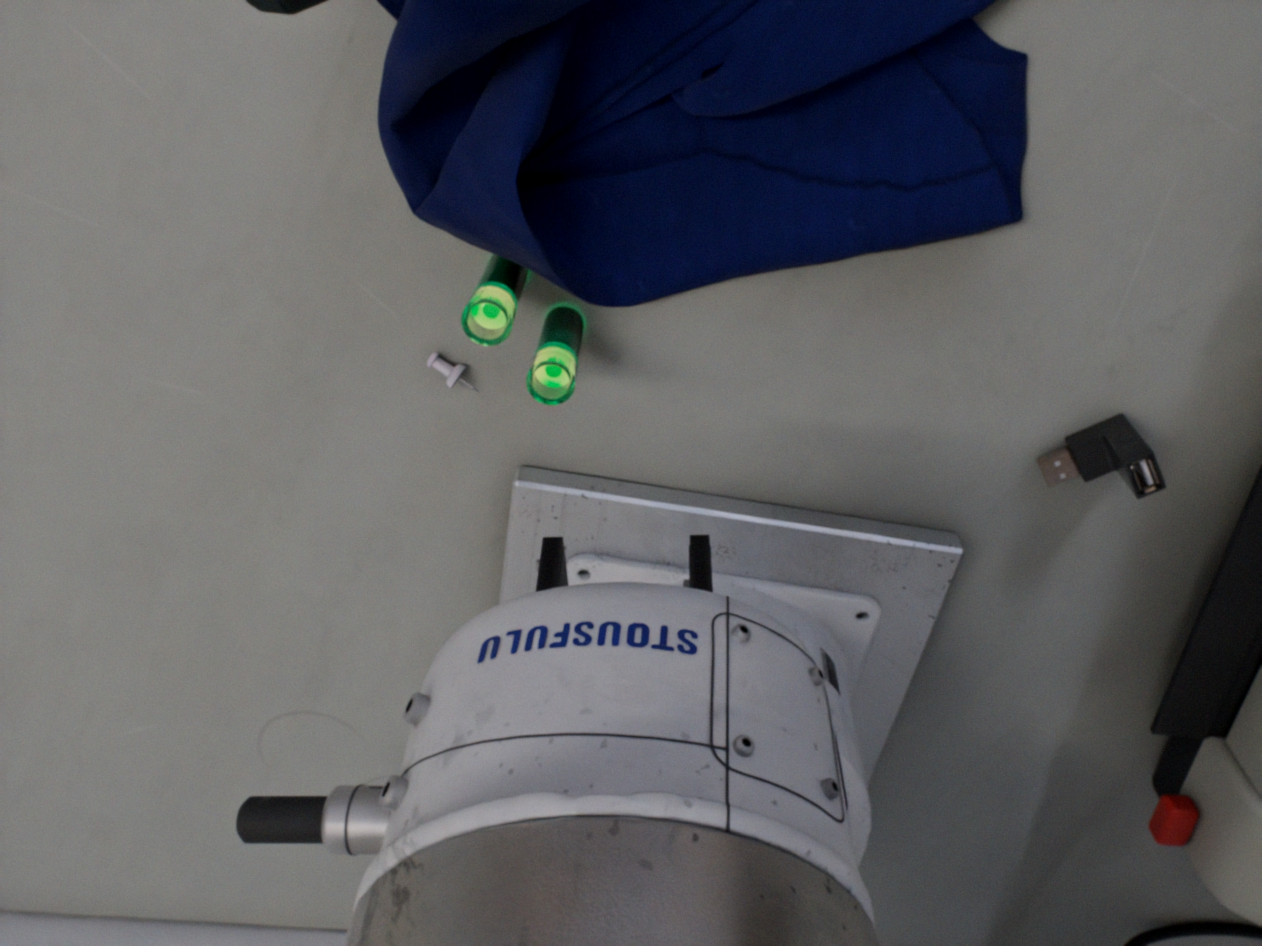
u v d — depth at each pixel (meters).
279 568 0.429
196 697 0.470
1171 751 0.446
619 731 0.149
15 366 0.383
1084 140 0.326
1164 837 0.426
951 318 0.360
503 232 0.313
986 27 0.310
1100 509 0.399
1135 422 0.378
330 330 0.371
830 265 0.351
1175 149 0.327
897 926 0.539
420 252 0.354
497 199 0.303
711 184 0.332
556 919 0.115
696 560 0.198
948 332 0.362
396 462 0.399
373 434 0.393
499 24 0.267
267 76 0.325
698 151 0.326
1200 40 0.310
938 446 0.387
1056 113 0.322
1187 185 0.332
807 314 0.361
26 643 0.457
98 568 0.433
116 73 0.327
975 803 0.488
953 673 0.446
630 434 0.389
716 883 0.120
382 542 0.420
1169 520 0.400
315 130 0.334
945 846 0.505
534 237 0.307
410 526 0.415
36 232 0.356
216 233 0.353
